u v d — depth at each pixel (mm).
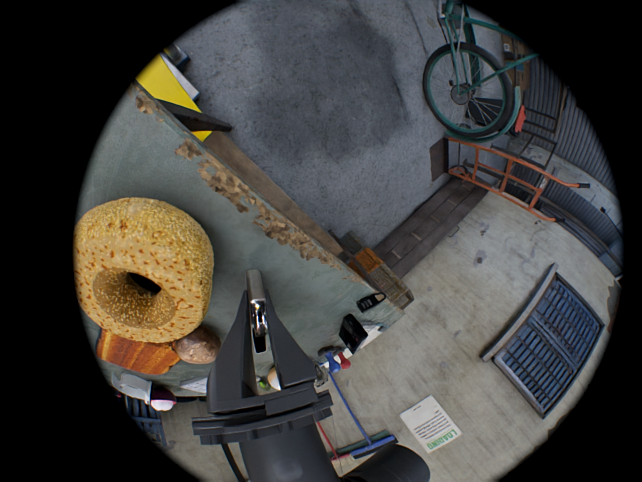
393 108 792
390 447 89
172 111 70
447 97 882
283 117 585
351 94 645
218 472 475
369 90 665
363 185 1063
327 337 343
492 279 1052
